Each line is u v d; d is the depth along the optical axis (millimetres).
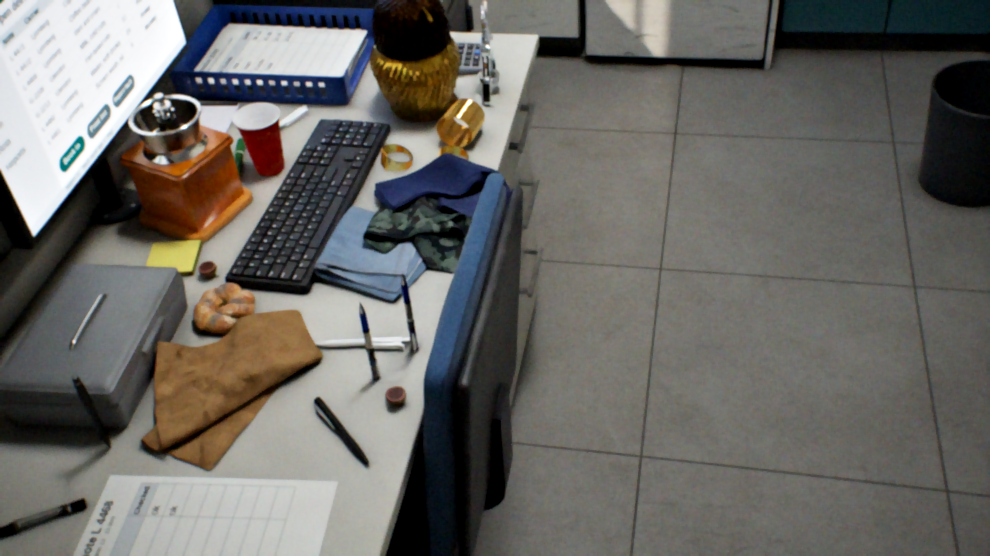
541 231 2847
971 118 2616
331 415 1423
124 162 1691
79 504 1346
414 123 1948
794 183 2926
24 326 1611
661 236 2799
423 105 1909
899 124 3093
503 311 1519
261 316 1554
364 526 1301
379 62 1882
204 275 1653
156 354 1501
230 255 1702
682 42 3326
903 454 2234
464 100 1875
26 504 1366
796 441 2274
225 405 1434
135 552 1299
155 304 1509
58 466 1407
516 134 2157
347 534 1295
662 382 2421
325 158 1847
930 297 2567
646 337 2529
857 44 3389
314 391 1472
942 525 2106
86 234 1767
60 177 1553
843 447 2256
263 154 1817
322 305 1600
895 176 2917
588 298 2642
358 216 1728
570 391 2419
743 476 2216
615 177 3002
